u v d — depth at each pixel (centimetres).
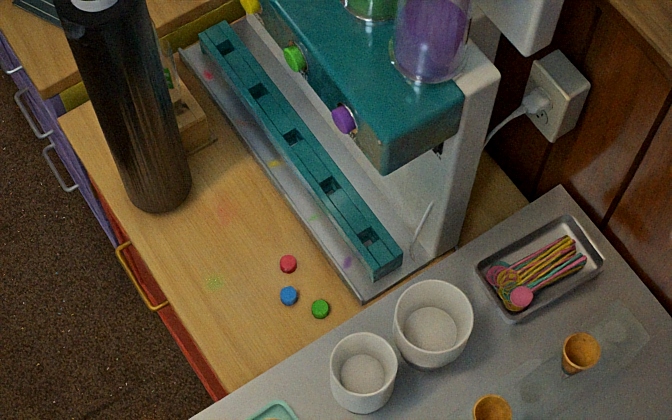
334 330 144.5
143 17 122.1
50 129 220.4
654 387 140.3
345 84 117.1
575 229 149.2
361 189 164.2
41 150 261.1
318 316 154.8
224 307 156.8
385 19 119.6
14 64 225.3
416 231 152.7
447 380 141.1
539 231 149.0
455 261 149.1
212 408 139.6
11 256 247.9
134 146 142.3
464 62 116.9
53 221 252.1
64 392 232.6
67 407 231.0
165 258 160.4
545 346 143.2
